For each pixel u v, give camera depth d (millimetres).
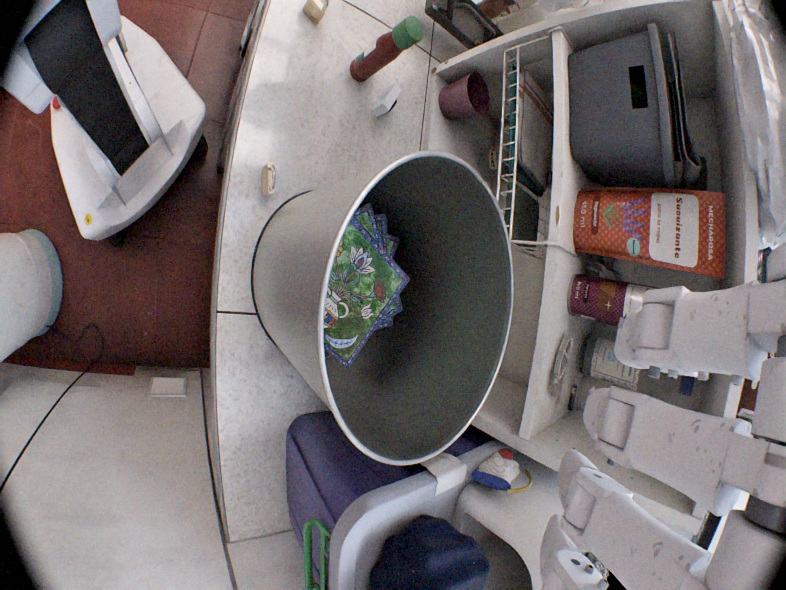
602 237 389
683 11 214
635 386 417
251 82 399
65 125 450
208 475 600
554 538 71
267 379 484
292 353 307
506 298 372
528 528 321
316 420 514
